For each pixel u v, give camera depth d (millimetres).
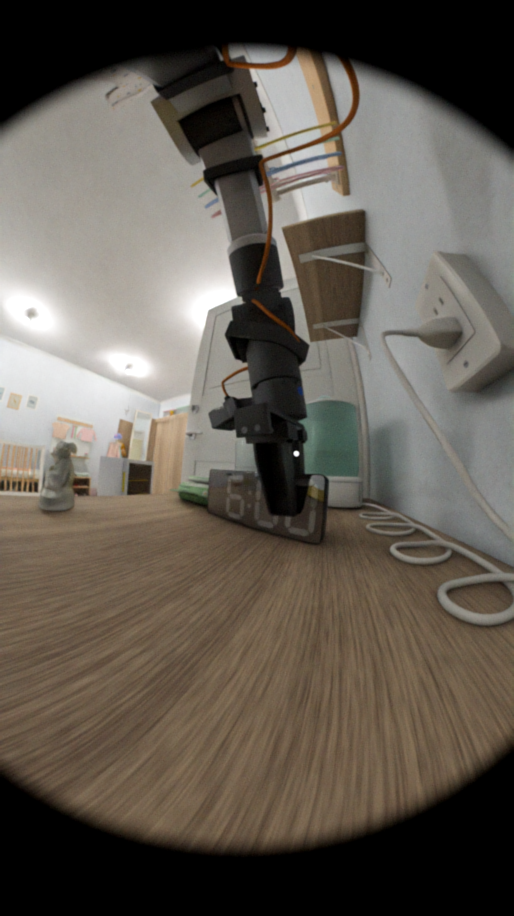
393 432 293
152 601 57
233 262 126
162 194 443
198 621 50
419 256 84
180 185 406
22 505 105
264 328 150
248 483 195
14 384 1445
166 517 192
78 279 907
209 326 1044
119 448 3102
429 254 70
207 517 214
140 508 213
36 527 81
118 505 206
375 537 137
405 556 83
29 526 78
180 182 386
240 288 143
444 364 91
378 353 321
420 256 83
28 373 1626
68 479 151
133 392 3667
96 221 480
